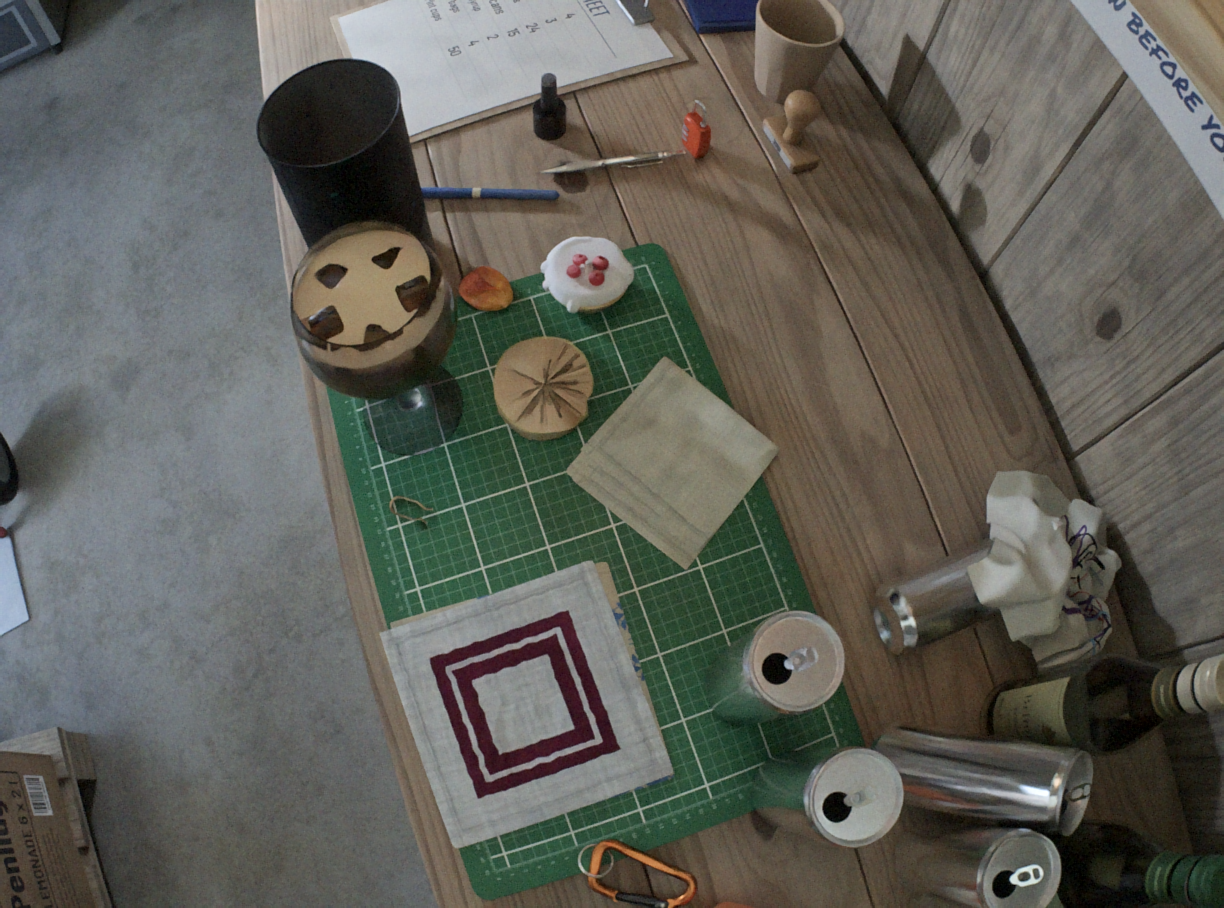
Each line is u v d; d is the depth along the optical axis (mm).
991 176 674
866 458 663
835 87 791
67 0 1902
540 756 579
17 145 1812
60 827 1166
